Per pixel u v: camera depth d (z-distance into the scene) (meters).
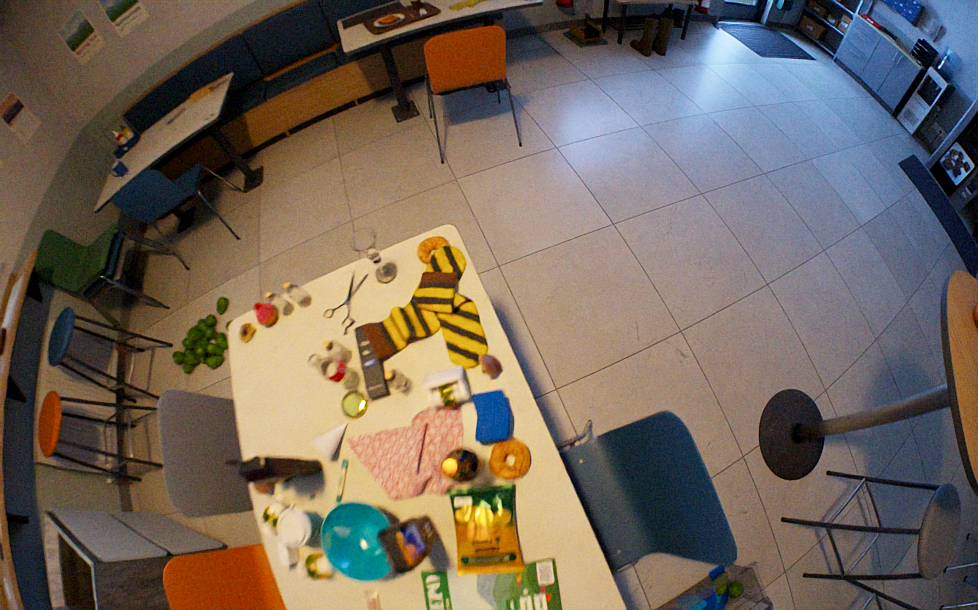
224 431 0.940
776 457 1.197
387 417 0.757
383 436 0.734
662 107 2.134
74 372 1.158
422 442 0.710
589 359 1.504
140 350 1.750
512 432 0.720
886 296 1.397
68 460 0.990
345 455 0.730
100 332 1.597
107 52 1.200
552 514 0.645
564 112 2.159
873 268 1.482
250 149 2.312
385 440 0.733
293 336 0.861
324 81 2.121
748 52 2.526
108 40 1.133
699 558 0.614
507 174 1.964
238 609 0.694
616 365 1.480
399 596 0.597
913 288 1.375
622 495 0.885
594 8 2.474
